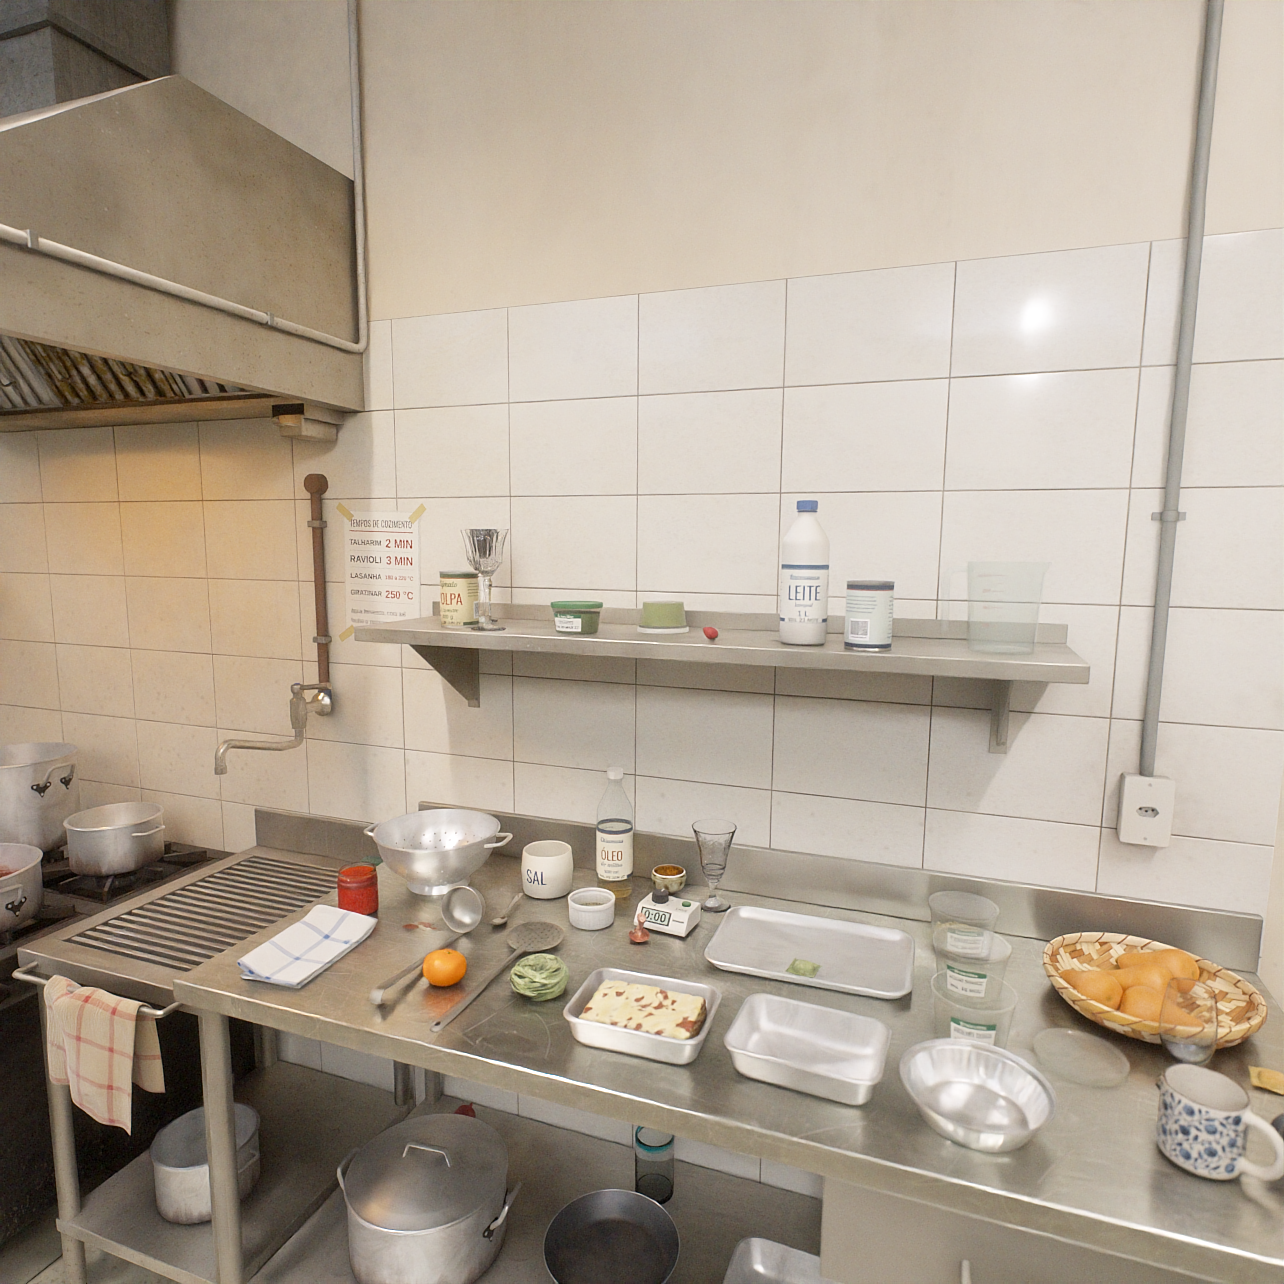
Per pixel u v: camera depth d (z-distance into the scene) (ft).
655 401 5.498
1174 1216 2.939
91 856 6.424
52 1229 6.316
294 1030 4.192
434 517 6.203
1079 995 4.097
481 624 5.633
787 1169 5.847
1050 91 4.535
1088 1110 3.488
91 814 6.865
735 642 4.725
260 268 5.298
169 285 4.615
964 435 4.871
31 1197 5.733
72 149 4.154
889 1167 3.183
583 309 5.595
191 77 6.515
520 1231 5.403
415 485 6.226
